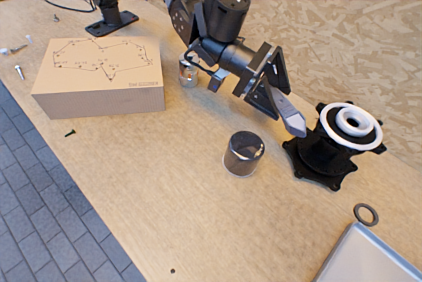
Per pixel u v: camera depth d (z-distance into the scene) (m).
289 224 0.427
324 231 0.425
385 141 0.543
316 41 0.527
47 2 0.837
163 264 0.374
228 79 0.659
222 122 0.562
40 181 1.341
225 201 0.444
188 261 0.379
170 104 0.584
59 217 1.233
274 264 0.386
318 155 0.468
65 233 1.192
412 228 0.441
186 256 0.383
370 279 0.381
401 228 0.439
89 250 1.152
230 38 0.379
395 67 0.448
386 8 0.408
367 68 0.484
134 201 0.431
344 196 0.469
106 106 0.522
